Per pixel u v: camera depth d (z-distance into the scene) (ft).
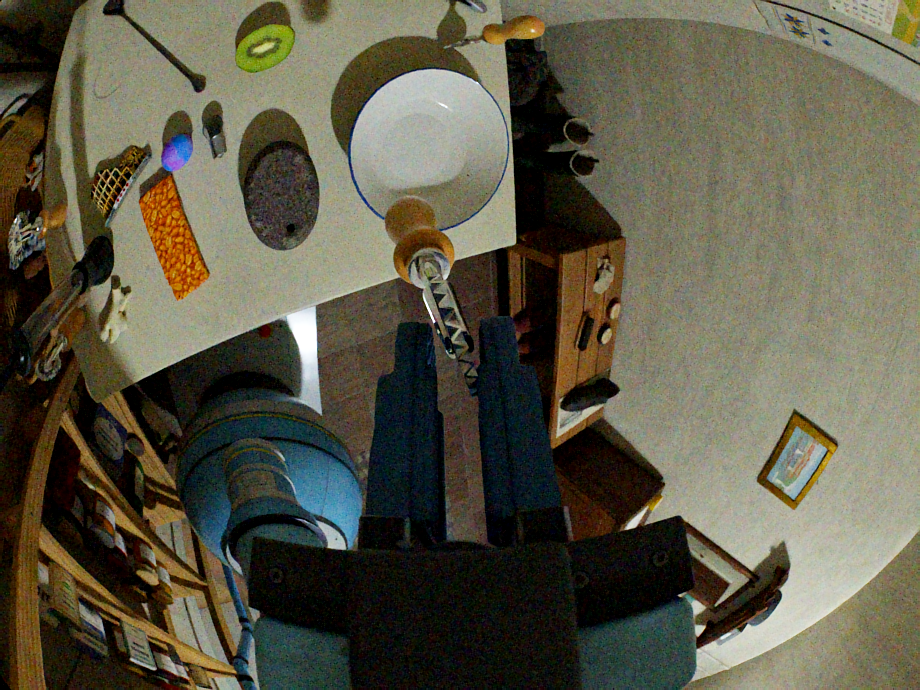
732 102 2.250
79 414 1.730
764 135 2.126
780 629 2.310
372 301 4.454
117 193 0.606
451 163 1.281
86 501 1.139
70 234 0.514
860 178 1.214
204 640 1.988
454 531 7.545
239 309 1.095
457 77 1.021
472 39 0.954
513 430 0.319
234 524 1.449
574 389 4.828
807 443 2.551
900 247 0.947
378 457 0.304
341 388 4.684
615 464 5.278
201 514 1.833
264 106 0.849
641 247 4.134
